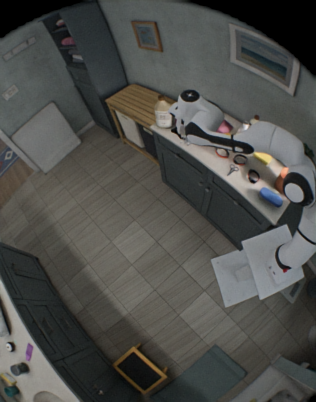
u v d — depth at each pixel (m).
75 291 1.922
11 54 1.006
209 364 1.474
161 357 1.587
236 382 1.349
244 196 1.014
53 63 1.461
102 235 2.035
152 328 1.684
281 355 1.260
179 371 1.514
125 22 0.912
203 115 0.606
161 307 1.725
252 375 1.336
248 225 1.229
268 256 0.951
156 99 1.556
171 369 1.534
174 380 1.488
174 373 1.516
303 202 0.463
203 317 1.624
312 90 0.455
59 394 0.859
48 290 1.741
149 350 1.628
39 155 2.221
